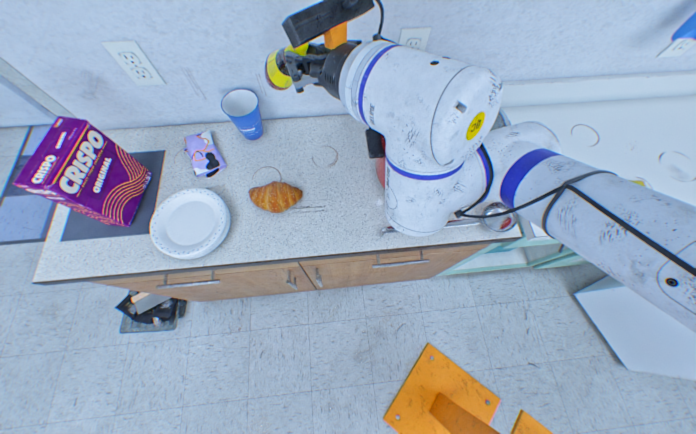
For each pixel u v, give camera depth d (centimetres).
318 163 78.5
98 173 60.2
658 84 85.5
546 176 31.2
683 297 20.8
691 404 136.1
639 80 83.0
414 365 139.4
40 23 54.4
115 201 64.5
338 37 36.1
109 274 65.6
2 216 164.4
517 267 149.6
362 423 130.1
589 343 145.5
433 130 26.3
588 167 29.9
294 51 45.8
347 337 143.9
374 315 148.3
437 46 67.8
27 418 127.8
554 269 160.1
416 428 128.7
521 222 76.4
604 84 83.1
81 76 65.6
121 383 133.9
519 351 143.3
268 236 70.0
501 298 153.2
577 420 132.5
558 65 77.0
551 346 144.6
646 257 22.7
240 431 127.8
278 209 69.6
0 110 176.4
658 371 123.2
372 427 129.6
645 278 23.0
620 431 131.2
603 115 87.7
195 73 67.9
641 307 119.9
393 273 118.2
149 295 139.8
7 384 132.6
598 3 62.0
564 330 147.7
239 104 76.3
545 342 145.2
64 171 52.7
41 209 166.7
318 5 33.0
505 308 151.3
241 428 128.2
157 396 132.2
